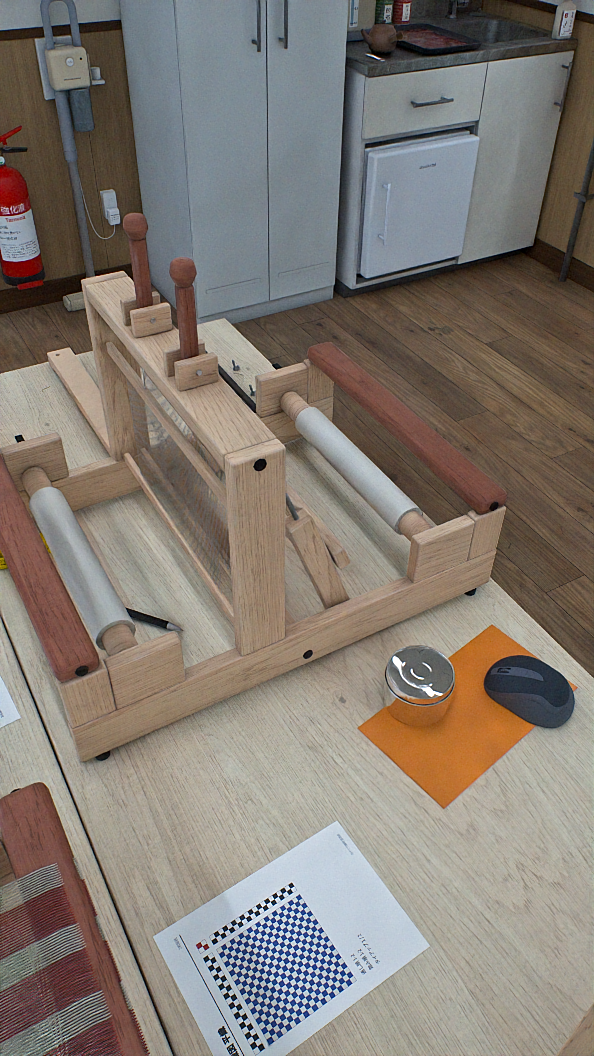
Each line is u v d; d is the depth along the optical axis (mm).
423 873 806
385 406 1116
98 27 2723
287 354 2947
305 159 2838
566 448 2551
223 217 2813
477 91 2935
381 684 976
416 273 3392
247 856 816
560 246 3443
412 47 2822
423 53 2790
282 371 1230
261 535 804
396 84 2758
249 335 3044
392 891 793
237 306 3056
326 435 1157
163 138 2740
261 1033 700
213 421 777
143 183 3049
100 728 857
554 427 2635
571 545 2221
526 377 2859
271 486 769
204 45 2449
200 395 810
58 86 2678
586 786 881
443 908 781
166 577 1102
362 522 1193
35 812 666
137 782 875
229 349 1554
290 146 2781
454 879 803
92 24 2709
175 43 2424
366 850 823
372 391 1144
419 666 929
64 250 3116
